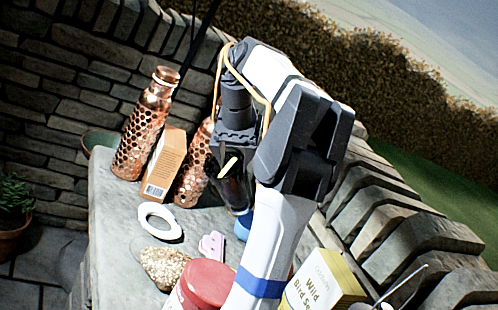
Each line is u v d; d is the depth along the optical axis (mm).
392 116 6869
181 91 1631
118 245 760
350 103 6437
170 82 875
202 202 1046
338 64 6087
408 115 6975
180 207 978
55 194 1694
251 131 781
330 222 950
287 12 5401
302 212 497
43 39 1370
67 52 1404
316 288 724
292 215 491
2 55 1324
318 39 5754
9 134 1492
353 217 882
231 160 825
